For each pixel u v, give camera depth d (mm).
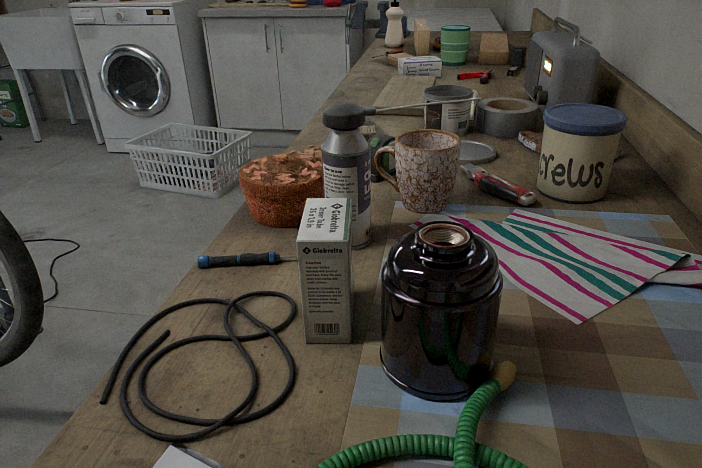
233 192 2980
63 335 1900
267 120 3484
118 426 415
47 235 2578
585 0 1421
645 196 761
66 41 3398
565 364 462
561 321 514
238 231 696
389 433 401
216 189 2991
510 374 429
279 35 3156
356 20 2129
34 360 1786
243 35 3236
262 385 450
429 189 693
